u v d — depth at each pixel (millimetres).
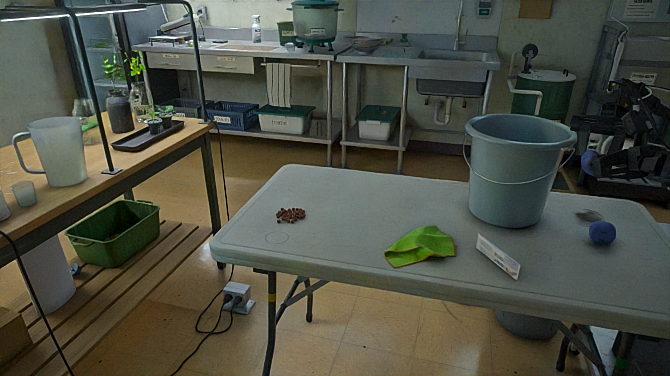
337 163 3596
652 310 914
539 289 976
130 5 1725
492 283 995
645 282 999
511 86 2992
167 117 1798
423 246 1098
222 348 1774
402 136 3236
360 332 1857
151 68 3813
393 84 3676
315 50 3298
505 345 1792
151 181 3261
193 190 3122
